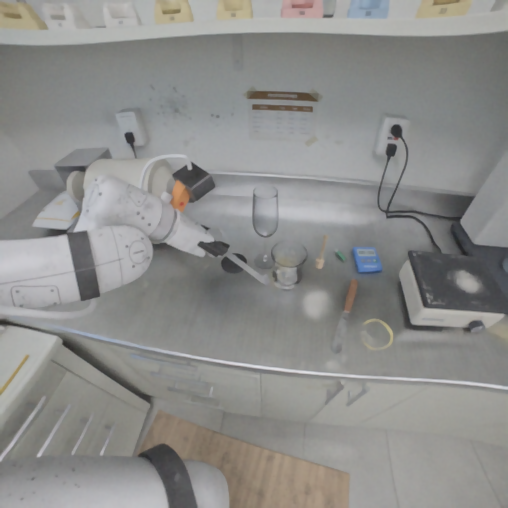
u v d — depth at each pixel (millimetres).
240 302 596
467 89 572
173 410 1179
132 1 548
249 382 684
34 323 556
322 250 621
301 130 734
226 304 593
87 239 255
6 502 115
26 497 118
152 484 144
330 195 842
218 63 629
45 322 555
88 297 262
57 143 871
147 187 602
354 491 930
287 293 610
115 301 600
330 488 353
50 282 230
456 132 648
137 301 600
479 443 1025
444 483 940
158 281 643
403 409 744
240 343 524
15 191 922
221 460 385
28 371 518
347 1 496
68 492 125
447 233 743
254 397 817
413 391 596
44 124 819
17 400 488
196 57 623
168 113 749
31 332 588
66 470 134
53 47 641
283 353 506
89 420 701
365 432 1080
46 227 763
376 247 708
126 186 355
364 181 792
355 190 812
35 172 945
